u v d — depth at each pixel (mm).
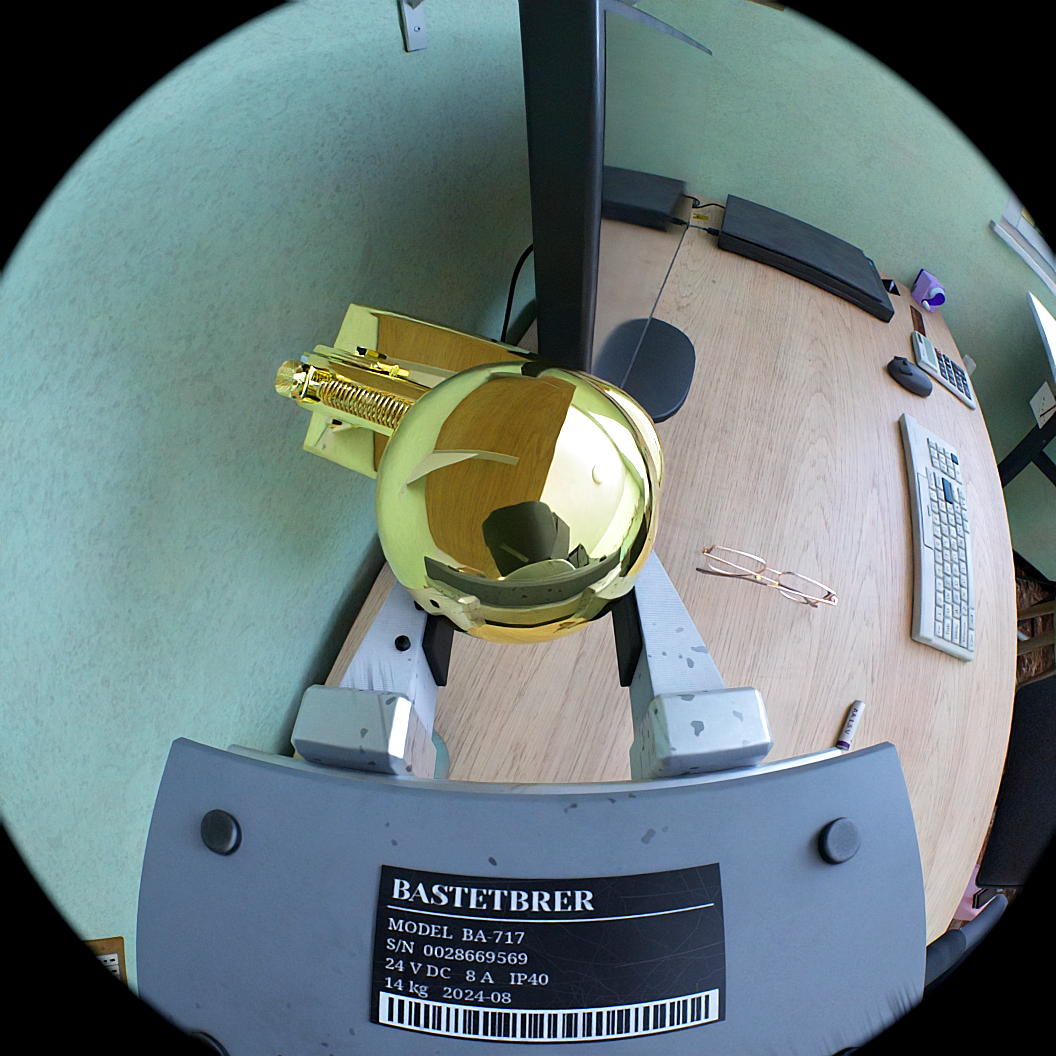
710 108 559
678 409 484
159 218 111
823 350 543
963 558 377
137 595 191
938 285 560
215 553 253
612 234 163
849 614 382
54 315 81
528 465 60
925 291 600
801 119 469
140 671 199
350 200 229
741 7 230
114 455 152
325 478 349
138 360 146
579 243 145
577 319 182
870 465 455
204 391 201
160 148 79
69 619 139
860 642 369
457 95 240
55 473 116
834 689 353
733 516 433
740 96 492
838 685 354
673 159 235
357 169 215
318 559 377
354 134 189
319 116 154
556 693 372
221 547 257
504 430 60
